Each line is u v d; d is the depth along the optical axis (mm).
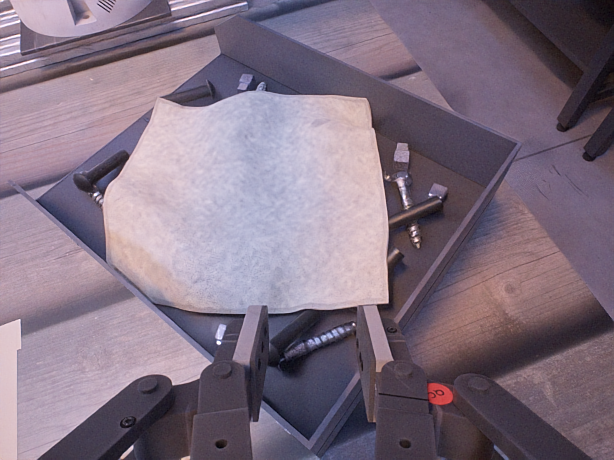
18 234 445
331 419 221
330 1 618
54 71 578
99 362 370
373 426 330
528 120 1484
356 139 346
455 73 1628
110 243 327
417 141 370
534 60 1635
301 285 310
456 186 358
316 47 567
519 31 1727
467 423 107
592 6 1465
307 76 402
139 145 385
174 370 363
